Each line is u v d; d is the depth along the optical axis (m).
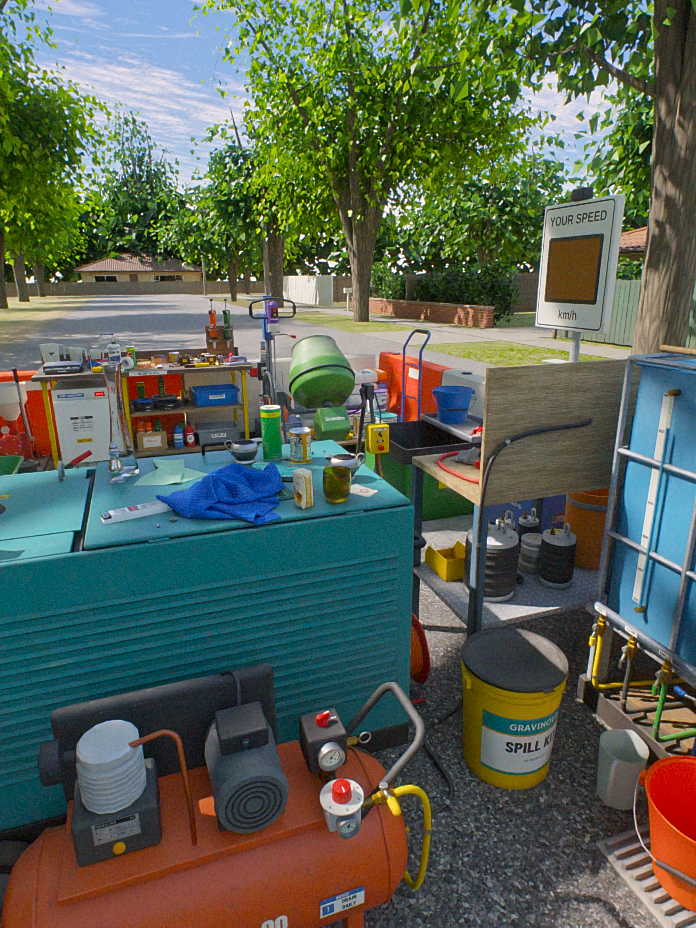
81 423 4.930
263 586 1.557
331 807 1.214
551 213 3.288
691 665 1.765
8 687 1.400
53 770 1.106
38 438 5.513
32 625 1.384
